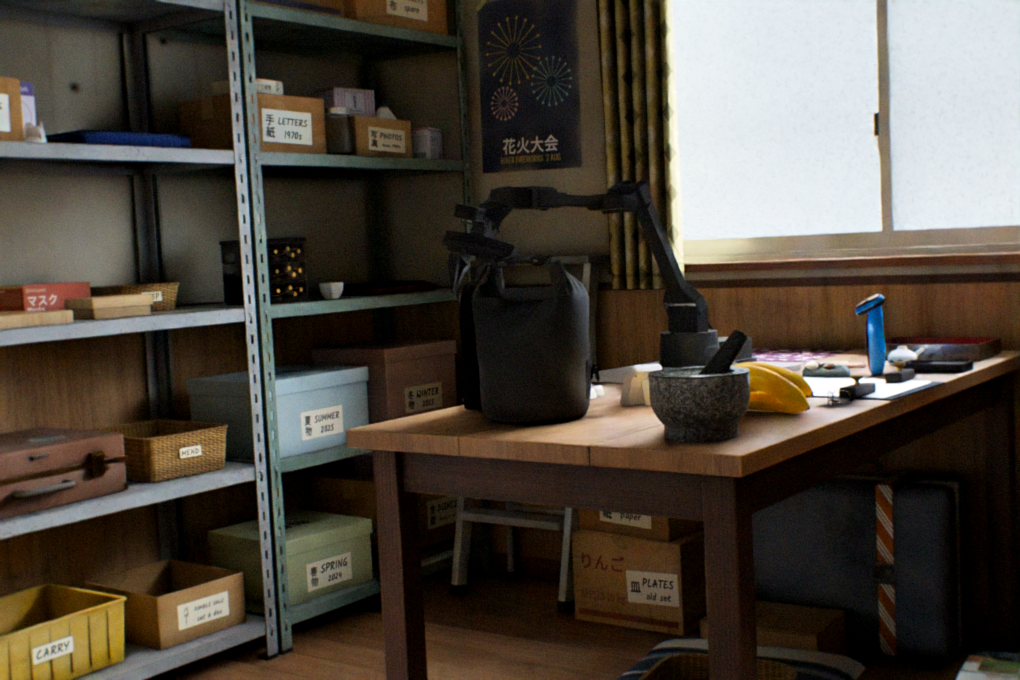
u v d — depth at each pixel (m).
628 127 3.468
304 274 3.393
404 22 3.634
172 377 3.433
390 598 2.194
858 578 2.945
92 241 3.242
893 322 3.146
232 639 3.101
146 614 3.012
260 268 3.160
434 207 3.977
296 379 3.300
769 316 3.340
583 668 3.022
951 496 2.848
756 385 2.033
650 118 3.392
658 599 3.264
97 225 3.253
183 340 3.476
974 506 3.071
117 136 2.920
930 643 2.868
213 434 3.102
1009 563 2.932
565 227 3.695
